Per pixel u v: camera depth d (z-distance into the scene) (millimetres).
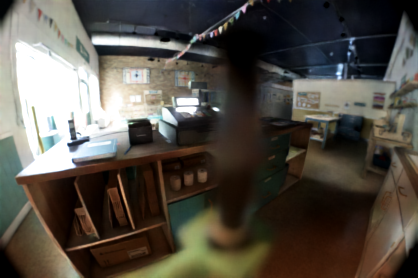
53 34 1876
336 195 1572
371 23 2685
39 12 1267
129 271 796
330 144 3841
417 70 1248
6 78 910
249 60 58
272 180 1362
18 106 1143
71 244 533
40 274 560
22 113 1222
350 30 3465
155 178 863
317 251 901
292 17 3691
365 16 2517
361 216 1135
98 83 7228
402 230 335
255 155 66
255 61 58
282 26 4397
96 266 695
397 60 2832
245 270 71
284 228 1208
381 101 3510
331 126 5357
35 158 1431
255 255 81
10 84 983
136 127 761
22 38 1063
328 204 1437
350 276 623
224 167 71
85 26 3762
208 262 78
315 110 5901
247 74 60
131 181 1220
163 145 786
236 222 81
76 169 479
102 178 1058
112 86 7931
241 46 58
